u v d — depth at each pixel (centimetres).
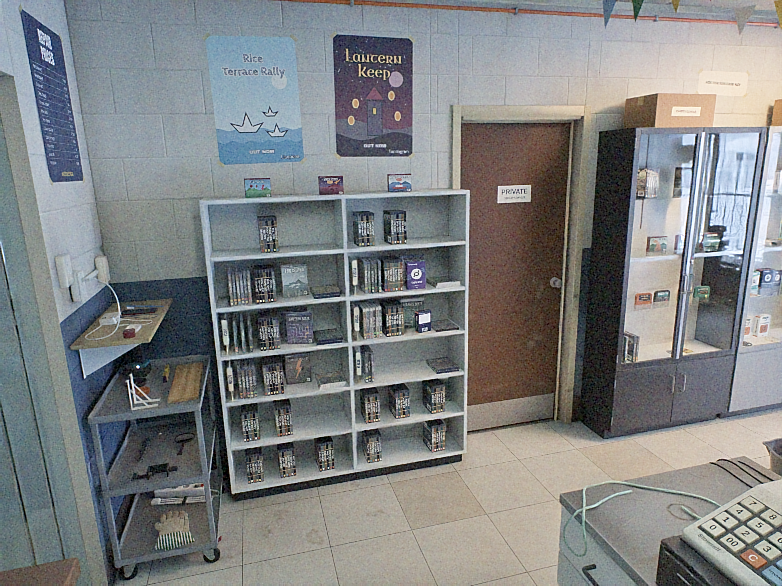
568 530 125.2
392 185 265.3
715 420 348.0
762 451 309.8
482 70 280.4
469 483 286.5
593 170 311.5
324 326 288.0
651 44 302.8
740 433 330.7
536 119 294.4
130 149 245.1
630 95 306.7
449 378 314.2
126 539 234.3
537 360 340.8
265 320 256.8
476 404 336.2
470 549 237.2
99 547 211.6
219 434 287.9
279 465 280.3
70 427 198.1
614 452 313.1
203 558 231.6
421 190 276.5
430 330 284.1
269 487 279.5
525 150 305.3
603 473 292.3
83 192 229.0
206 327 272.9
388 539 245.0
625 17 292.6
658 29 301.9
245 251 257.3
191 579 224.2
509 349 333.3
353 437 280.9
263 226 247.2
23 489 267.2
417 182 284.9
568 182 315.7
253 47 248.8
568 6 282.6
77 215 218.3
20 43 175.9
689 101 286.4
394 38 264.7
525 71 286.7
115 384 240.3
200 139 251.9
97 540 210.8
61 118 208.8
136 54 237.1
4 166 173.7
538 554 233.1
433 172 286.0
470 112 282.3
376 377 285.3
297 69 256.2
